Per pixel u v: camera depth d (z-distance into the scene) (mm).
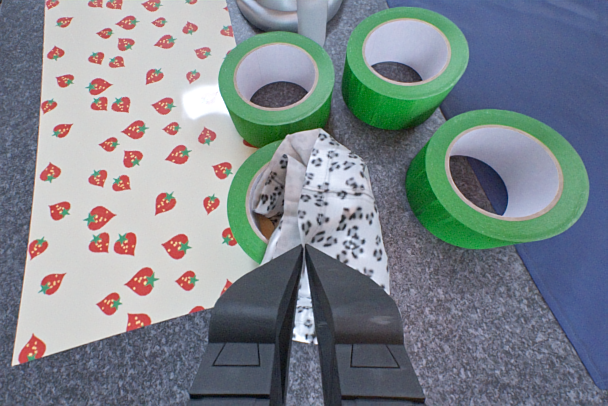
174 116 272
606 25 282
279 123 210
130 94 284
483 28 291
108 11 326
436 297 205
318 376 192
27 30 321
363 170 173
